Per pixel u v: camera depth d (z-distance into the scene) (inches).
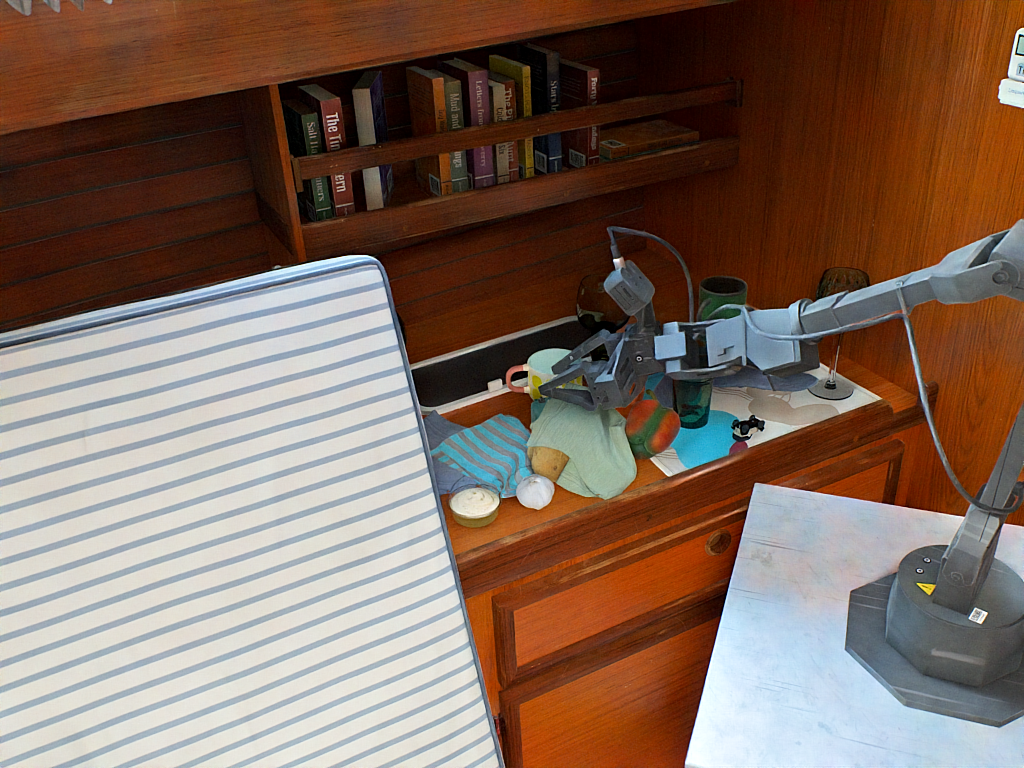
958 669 36.92
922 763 34.51
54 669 33.05
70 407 32.62
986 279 30.42
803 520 46.84
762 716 36.65
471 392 60.69
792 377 60.49
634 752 58.21
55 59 34.44
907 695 36.77
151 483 33.85
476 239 71.25
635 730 57.26
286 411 35.70
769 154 64.19
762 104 63.51
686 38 68.76
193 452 34.38
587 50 72.09
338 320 36.40
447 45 44.92
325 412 36.32
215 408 34.60
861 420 54.24
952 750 34.94
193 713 35.08
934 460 58.27
